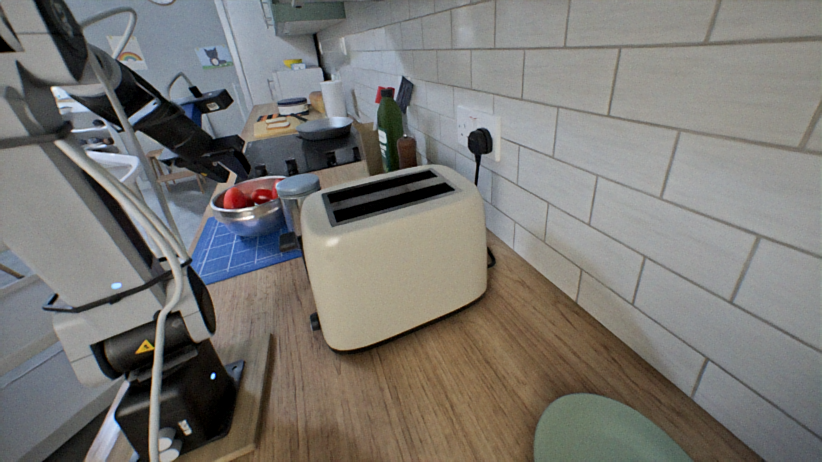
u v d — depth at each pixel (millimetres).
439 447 325
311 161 1159
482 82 578
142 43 3107
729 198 278
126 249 263
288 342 454
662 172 322
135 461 330
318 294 387
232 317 506
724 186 279
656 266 351
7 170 204
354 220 383
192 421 323
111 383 1216
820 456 269
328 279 372
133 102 421
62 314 277
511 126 530
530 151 500
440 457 318
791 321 263
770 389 288
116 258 260
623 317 407
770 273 267
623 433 320
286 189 596
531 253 557
